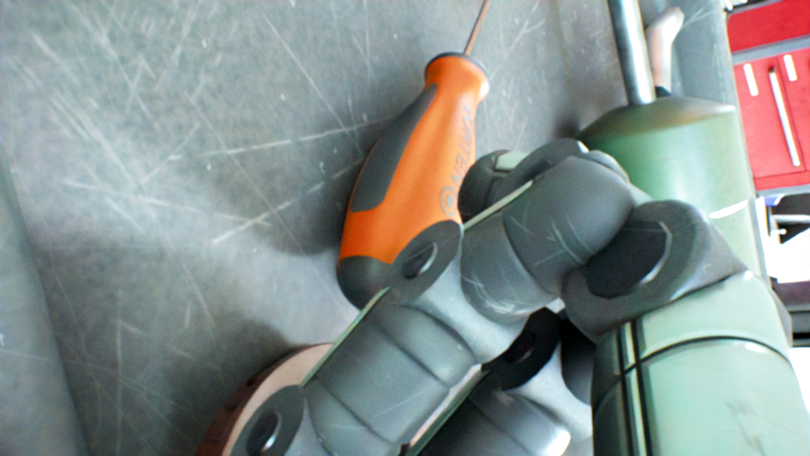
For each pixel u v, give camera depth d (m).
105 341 0.132
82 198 0.131
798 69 2.956
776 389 0.075
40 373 0.092
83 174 0.132
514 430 0.115
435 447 0.119
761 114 3.131
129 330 0.135
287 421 0.109
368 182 0.173
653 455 0.072
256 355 0.158
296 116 0.176
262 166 0.165
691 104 0.262
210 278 0.151
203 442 0.144
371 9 0.203
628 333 0.084
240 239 0.158
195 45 0.155
